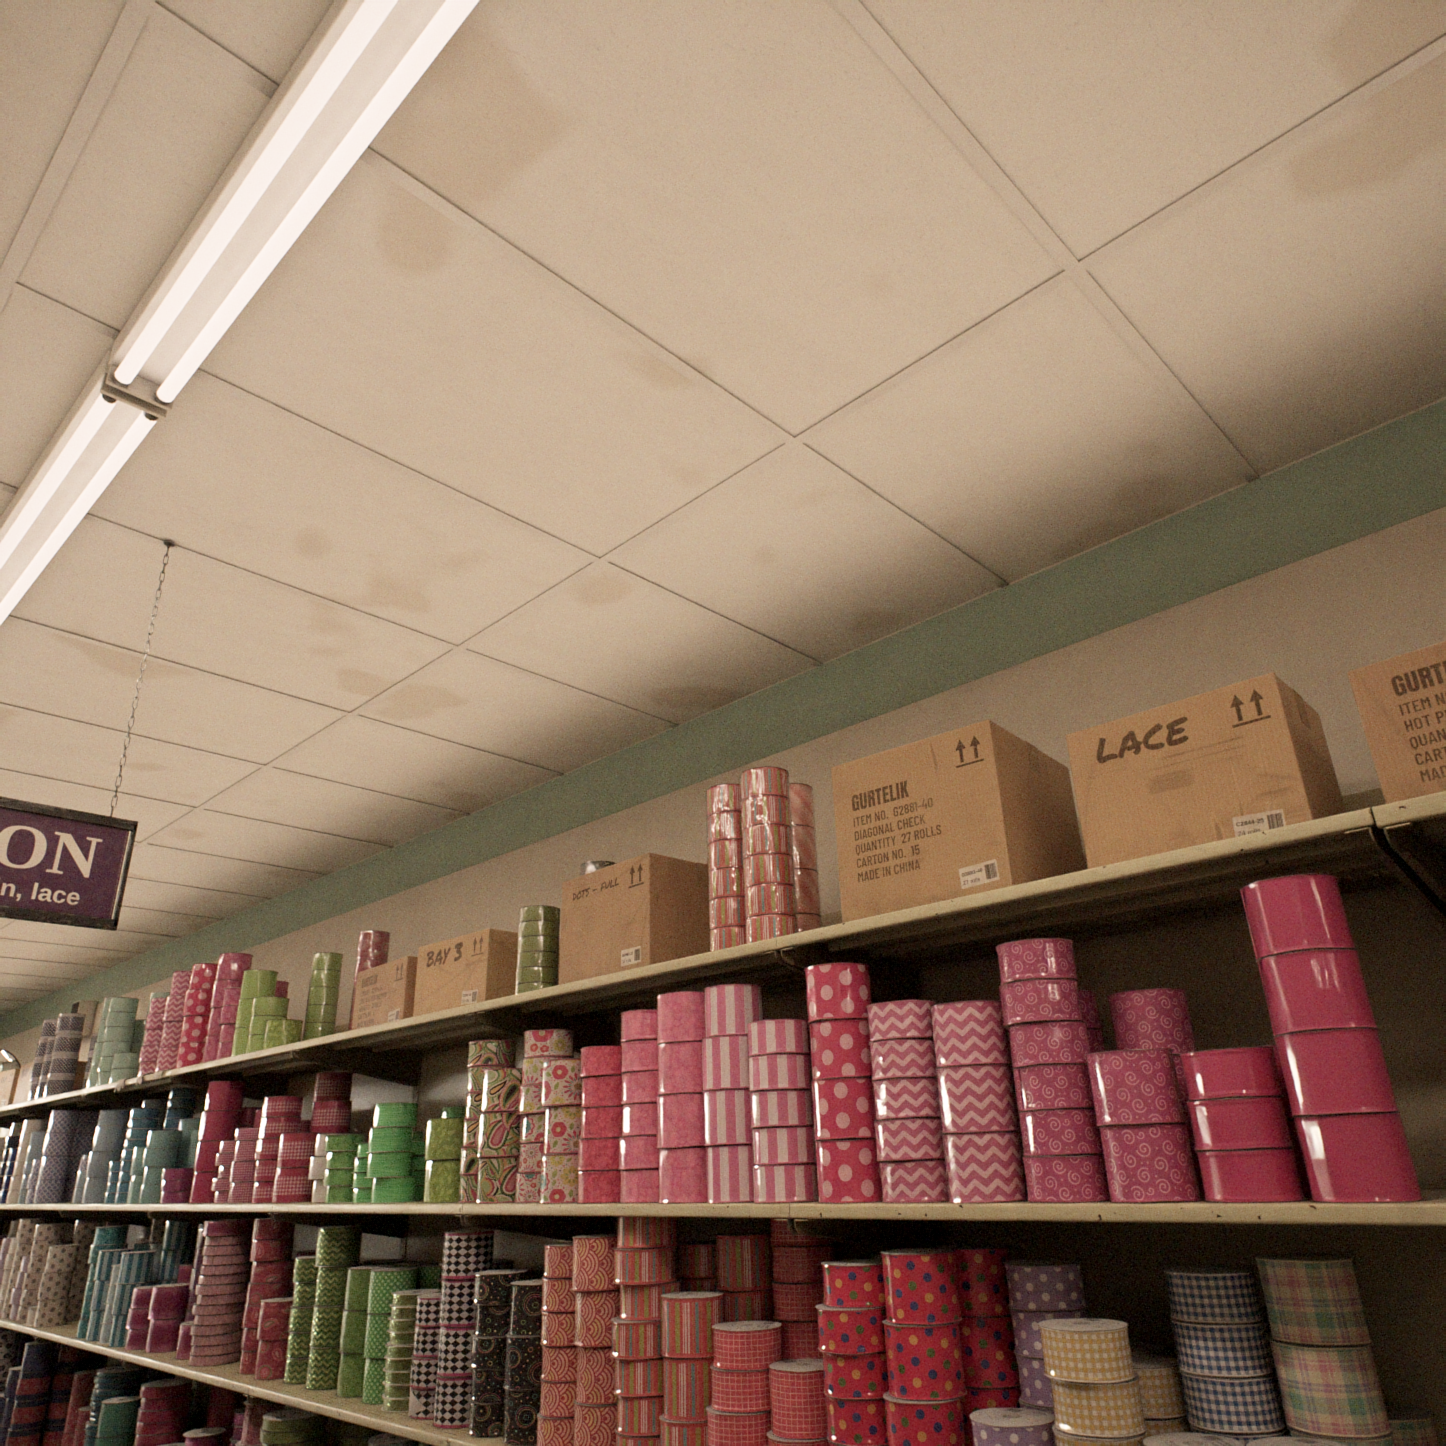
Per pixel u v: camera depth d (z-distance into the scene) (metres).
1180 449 2.144
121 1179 4.231
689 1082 2.161
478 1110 2.690
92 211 1.539
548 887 3.662
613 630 2.786
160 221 1.558
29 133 1.422
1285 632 2.112
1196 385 1.965
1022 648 2.542
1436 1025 1.652
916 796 1.980
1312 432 2.105
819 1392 1.843
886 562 2.513
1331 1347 1.392
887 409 2.001
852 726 2.864
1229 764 1.665
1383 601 1.998
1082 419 2.046
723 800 2.376
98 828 2.055
